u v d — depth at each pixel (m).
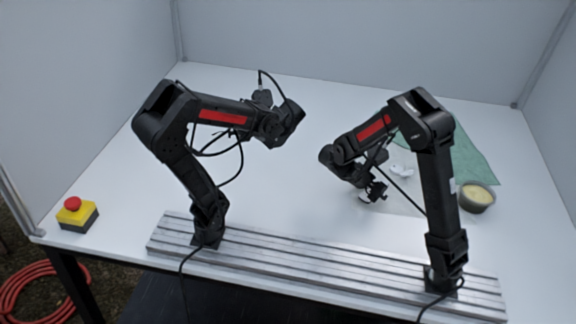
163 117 0.680
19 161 0.948
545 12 1.352
